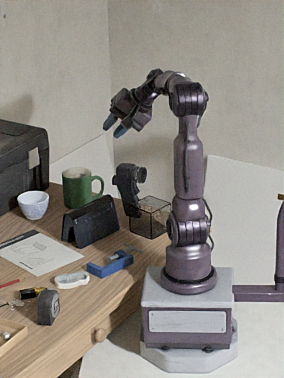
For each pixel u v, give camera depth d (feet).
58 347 7.365
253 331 8.297
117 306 7.967
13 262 8.459
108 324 8.134
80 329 7.572
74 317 7.670
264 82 10.841
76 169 9.441
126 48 11.635
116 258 8.436
